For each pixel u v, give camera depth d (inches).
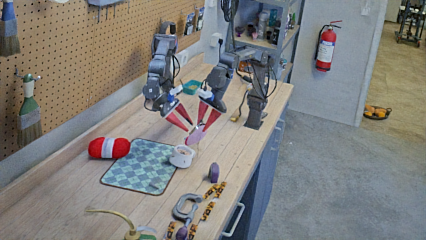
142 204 51.98
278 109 84.21
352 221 105.50
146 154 62.07
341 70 155.34
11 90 45.91
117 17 63.46
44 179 53.22
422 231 106.02
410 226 107.15
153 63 59.03
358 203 112.92
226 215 52.68
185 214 50.30
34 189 51.55
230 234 54.09
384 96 192.06
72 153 57.96
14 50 41.72
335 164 129.88
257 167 76.77
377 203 114.23
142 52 73.52
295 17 156.57
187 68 93.99
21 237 44.35
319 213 106.47
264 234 96.38
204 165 61.91
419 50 284.83
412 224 108.04
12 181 50.22
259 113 74.82
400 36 293.83
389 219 108.52
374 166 132.33
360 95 154.47
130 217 49.56
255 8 153.14
